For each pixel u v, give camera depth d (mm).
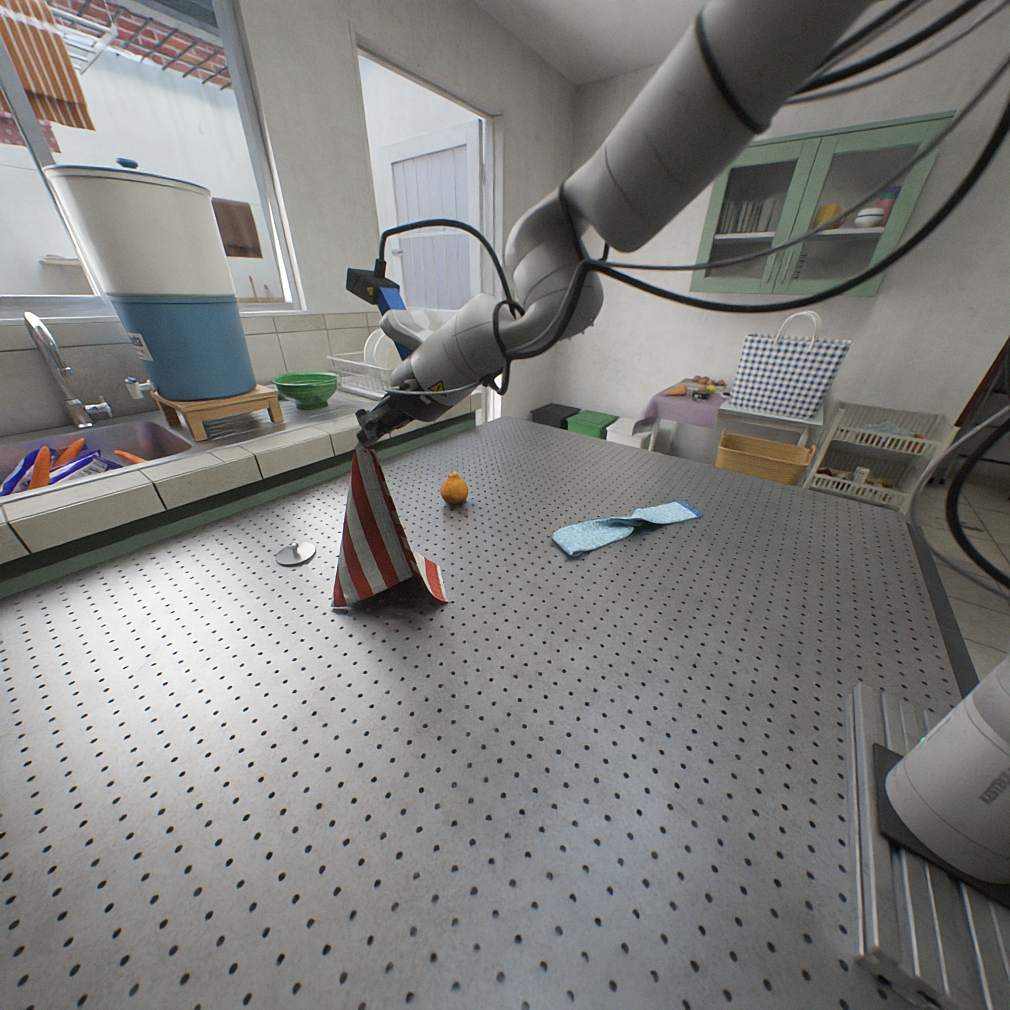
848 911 343
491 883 353
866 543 854
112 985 297
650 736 473
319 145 1352
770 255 1840
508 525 884
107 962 307
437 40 1563
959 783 319
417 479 1081
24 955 309
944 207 200
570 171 2492
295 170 1318
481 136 2023
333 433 1084
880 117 1689
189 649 568
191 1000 292
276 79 1206
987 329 1742
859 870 355
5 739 452
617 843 381
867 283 1688
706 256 1987
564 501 990
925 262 1772
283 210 1336
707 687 537
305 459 1042
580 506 969
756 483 1111
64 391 1010
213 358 954
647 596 689
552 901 344
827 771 443
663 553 808
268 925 327
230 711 488
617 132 245
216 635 591
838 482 2054
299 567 736
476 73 1748
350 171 1457
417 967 309
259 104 1204
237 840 376
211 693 508
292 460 1014
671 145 227
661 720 491
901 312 1877
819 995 301
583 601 675
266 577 709
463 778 428
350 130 1414
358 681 529
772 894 351
